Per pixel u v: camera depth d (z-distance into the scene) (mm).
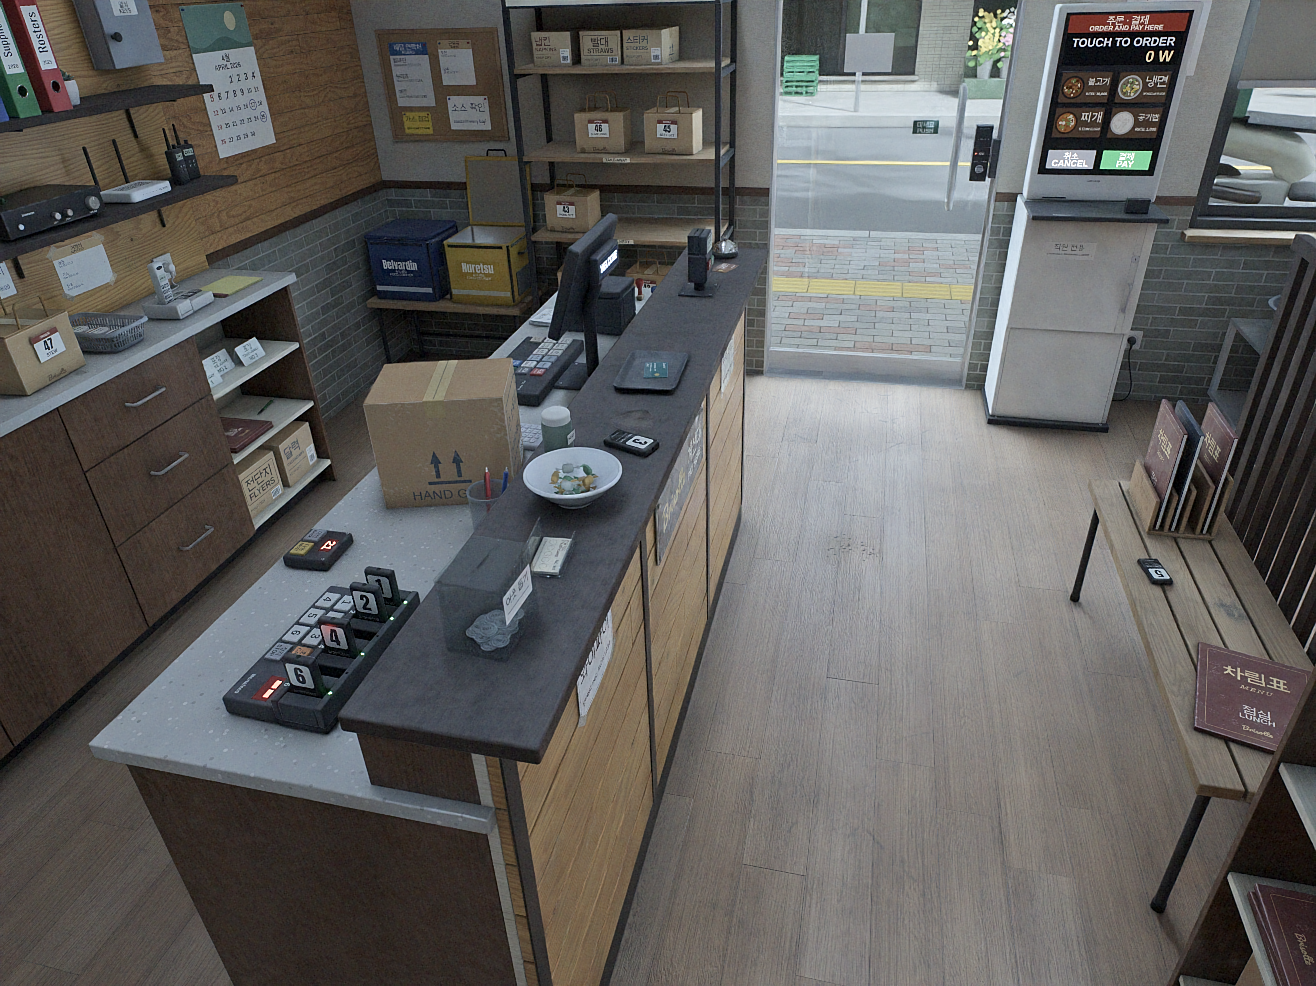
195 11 3190
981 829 2133
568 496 1420
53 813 2261
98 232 2861
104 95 2767
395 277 4298
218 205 3397
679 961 1873
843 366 4486
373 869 1286
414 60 4139
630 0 3411
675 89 3945
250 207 3571
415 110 4259
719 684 2591
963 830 2132
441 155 4358
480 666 1159
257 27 3516
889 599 2911
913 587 2962
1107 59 3282
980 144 3793
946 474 3604
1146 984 1801
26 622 2336
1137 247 3479
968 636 2740
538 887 1299
